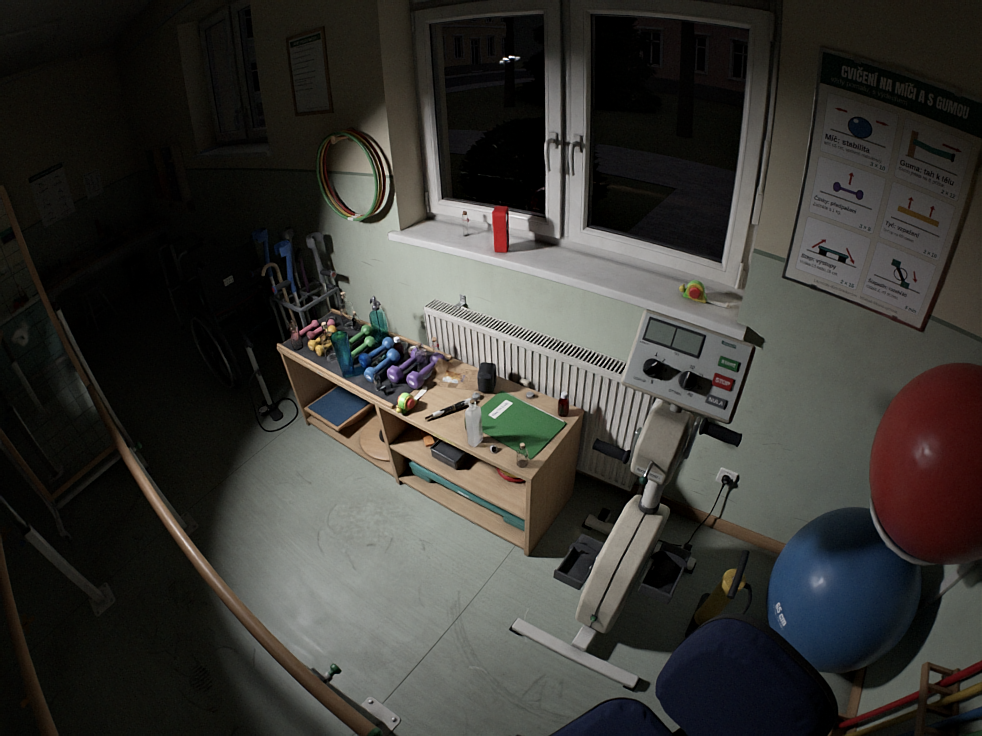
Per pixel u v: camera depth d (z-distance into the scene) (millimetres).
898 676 968
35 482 1723
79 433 1967
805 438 1486
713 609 1504
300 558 1947
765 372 1472
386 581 1872
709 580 1776
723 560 1844
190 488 2244
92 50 2863
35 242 3172
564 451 1842
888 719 876
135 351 3393
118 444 1353
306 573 1886
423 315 2376
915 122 764
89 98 3098
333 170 2177
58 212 3304
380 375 2085
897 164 859
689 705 833
